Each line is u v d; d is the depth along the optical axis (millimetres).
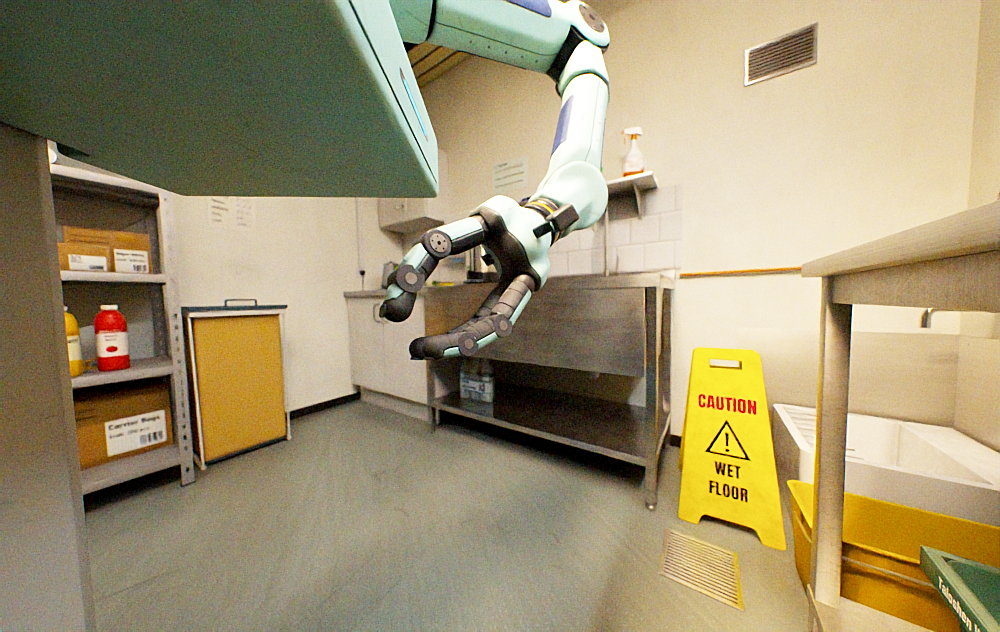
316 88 185
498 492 1229
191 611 774
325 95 191
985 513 735
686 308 1521
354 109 205
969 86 1016
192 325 1449
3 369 215
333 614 760
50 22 139
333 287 2262
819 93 1215
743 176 1365
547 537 993
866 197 1160
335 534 1022
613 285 1113
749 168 1352
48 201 248
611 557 912
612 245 1703
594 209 395
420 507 1148
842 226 1200
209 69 168
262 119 215
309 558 928
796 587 809
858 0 1144
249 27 143
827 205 1220
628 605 769
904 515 765
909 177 1098
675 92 1496
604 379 1780
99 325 1173
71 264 1108
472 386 1785
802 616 736
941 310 902
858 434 1170
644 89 1573
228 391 1514
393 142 249
